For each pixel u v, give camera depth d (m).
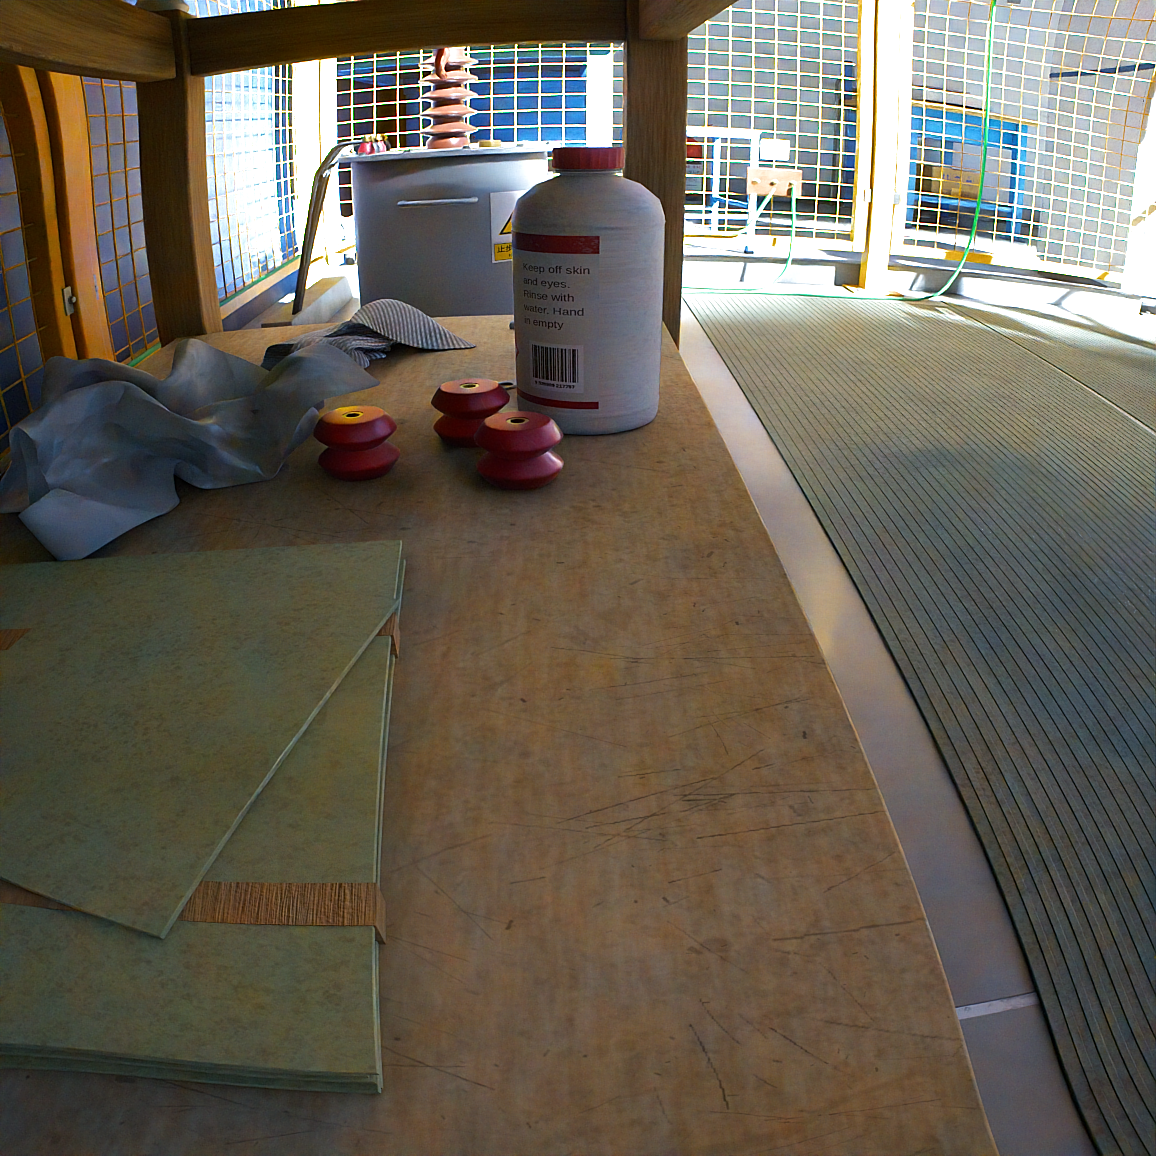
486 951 0.234
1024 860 0.501
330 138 1.684
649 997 0.220
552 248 0.486
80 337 0.858
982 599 0.776
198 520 0.471
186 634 0.346
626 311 0.516
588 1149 0.170
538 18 0.646
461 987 0.222
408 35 0.651
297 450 0.557
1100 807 0.537
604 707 0.335
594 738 0.319
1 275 0.800
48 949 0.202
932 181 3.344
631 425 0.572
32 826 0.244
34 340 0.914
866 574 0.812
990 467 1.044
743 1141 0.171
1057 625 0.736
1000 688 0.661
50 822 0.247
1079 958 0.423
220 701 0.309
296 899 0.232
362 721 0.305
